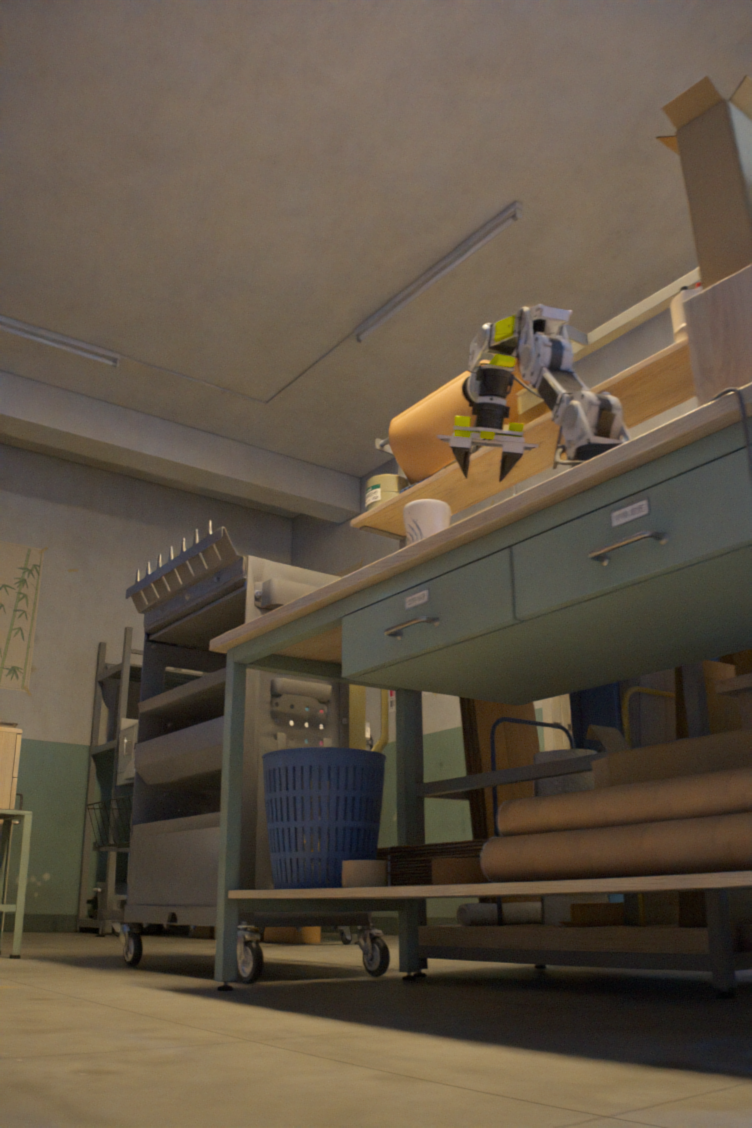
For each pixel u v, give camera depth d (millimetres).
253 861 2228
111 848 4824
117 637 6133
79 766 5744
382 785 1967
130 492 6484
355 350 5065
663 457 1244
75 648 5942
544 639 1513
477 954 2122
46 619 5880
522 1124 734
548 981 2091
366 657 1706
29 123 3524
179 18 3105
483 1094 857
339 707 2505
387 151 3707
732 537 1130
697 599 1322
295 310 4717
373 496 2466
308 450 6173
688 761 1504
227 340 4961
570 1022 1367
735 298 1260
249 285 4519
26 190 3869
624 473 1295
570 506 1367
